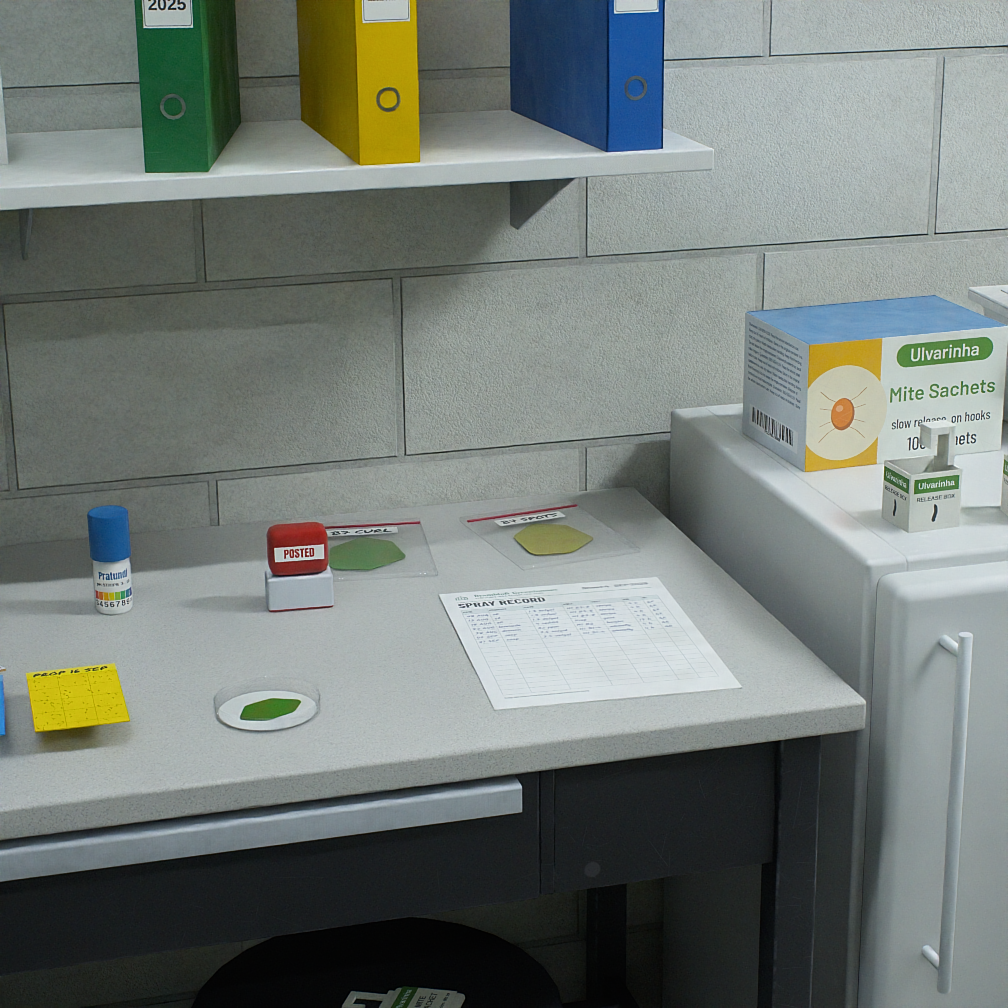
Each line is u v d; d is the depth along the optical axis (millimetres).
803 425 2107
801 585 2021
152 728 1767
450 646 1932
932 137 2352
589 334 2314
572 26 1991
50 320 2154
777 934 1894
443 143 1998
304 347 2233
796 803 1858
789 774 1847
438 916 2479
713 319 2347
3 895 1684
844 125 2320
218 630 1974
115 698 1769
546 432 2334
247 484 2261
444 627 1976
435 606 2027
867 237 2367
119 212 2140
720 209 2311
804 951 1907
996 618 1847
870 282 2385
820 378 2091
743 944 2270
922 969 1939
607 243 2288
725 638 1944
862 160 2338
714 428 2267
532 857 1802
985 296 2251
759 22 2260
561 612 2005
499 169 1906
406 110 1878
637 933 2559
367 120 1871
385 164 1887
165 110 1837
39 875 1650
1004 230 2410
